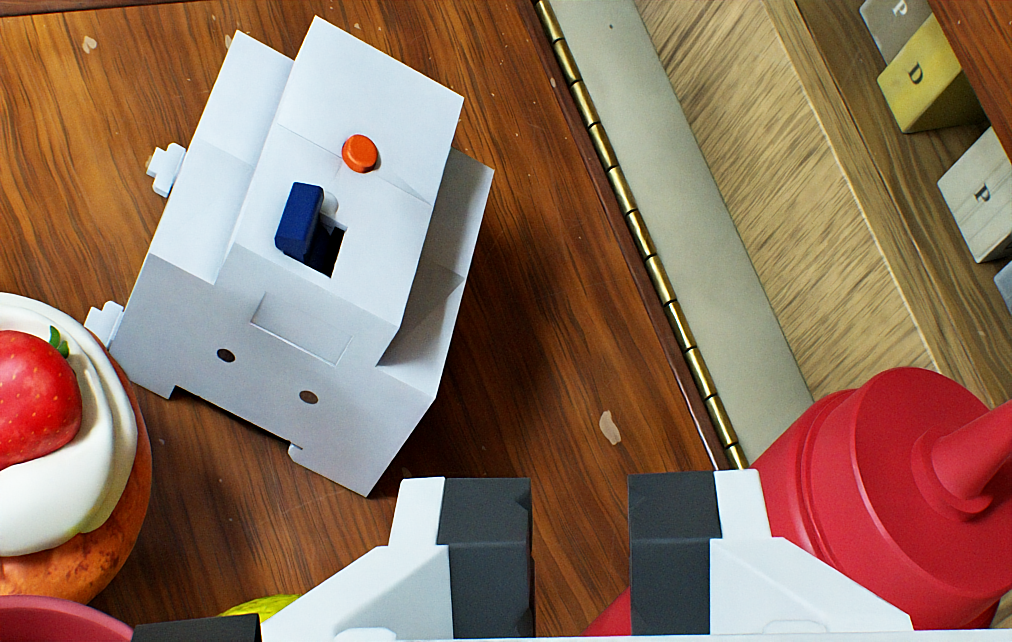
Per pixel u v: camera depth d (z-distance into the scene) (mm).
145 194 501
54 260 478
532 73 588
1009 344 542
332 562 472
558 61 596
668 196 588
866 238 542
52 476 375
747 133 582
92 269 482
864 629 157
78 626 335
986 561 333
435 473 499
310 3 560
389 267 434
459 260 468
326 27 461
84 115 504
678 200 589
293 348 443
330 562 472
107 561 391
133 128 509
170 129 515
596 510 517
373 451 468
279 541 468
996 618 518
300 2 559
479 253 543
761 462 361
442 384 514
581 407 532
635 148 592
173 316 445
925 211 554
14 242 476
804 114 557
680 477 188
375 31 566
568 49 595
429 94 466
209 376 461
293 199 424
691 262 579
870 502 328
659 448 537
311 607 166
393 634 160
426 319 455
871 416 338
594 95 595
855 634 143
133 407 409
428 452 501
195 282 433
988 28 472
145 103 515
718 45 588
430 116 463
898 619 158
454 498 187
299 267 423
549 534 506
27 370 373
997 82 472
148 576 448
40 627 336
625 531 518
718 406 550
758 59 572
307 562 469
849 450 333
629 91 603
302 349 443
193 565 455
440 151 458
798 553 172
